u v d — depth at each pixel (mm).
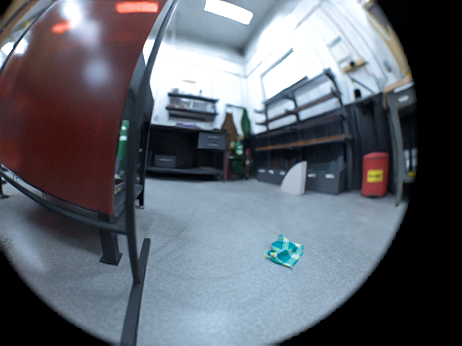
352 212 310
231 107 3085
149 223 570
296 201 834
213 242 445
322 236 281
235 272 248
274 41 2077
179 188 1477
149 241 382
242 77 3378
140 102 257
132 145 238
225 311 102
